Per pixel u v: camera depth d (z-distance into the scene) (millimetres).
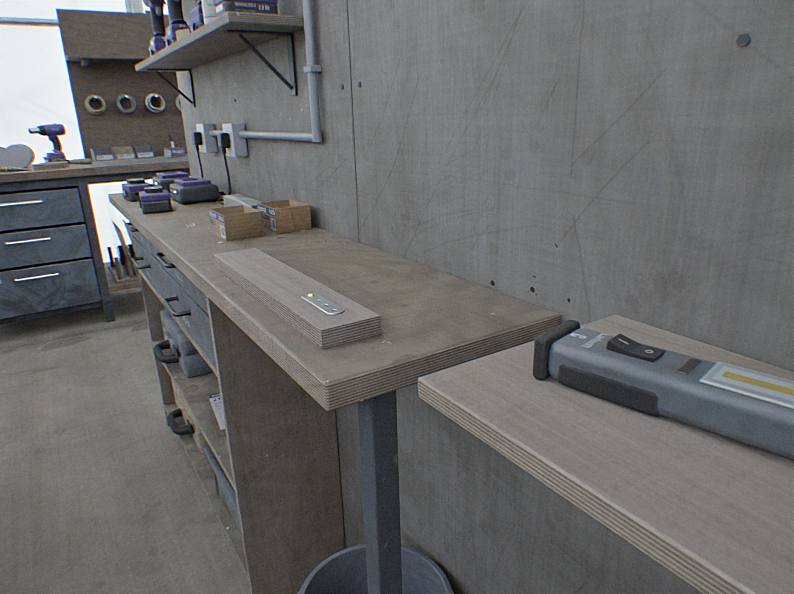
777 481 308
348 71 935
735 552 260
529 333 612
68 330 3162
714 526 277
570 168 585
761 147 425
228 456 1314
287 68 1143
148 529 1596
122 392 2415
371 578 620
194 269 869
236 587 1389
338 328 558
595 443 350
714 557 258
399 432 1039
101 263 3165
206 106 1709
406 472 1047
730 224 457
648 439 352
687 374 363
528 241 658
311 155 1127
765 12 404
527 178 640
